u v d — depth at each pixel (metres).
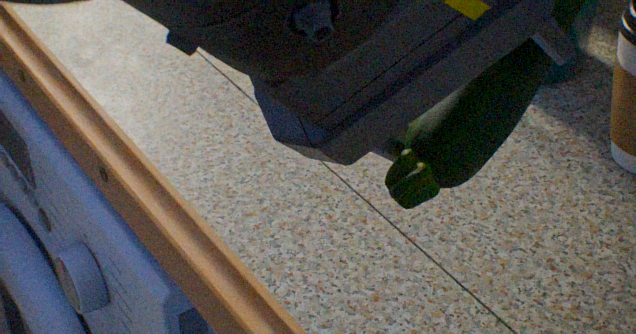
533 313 0.531
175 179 0.624
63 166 0.739
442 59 0.346
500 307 0.534
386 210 0.598
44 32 0.769
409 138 0.405
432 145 0.396
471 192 0.611
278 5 0.267
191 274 0.583
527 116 0.674
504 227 0.585
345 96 0.347
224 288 0.561
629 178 0.620
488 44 0.349
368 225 0.588
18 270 0.904
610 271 0.555
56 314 0.874
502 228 0.584
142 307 0.673
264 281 0.552
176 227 0.602
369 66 0.338
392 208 0.600
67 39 0.760
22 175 0.858
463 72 0.357
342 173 0.627
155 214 0.612
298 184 0.619
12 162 0.875
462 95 0.402
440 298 0.540
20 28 0.776
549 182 0.618
